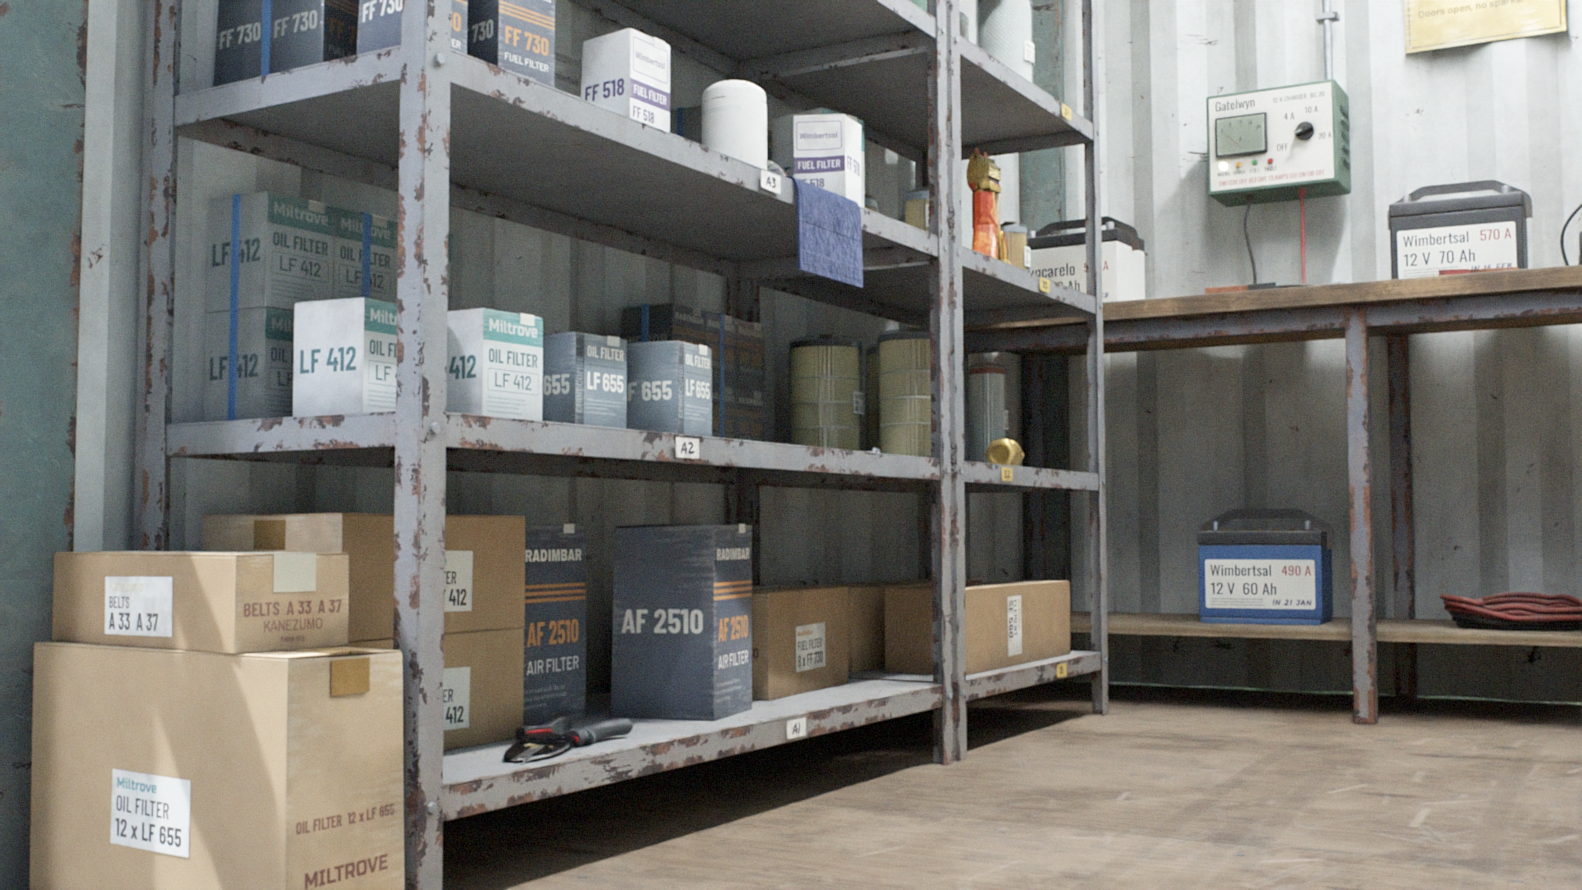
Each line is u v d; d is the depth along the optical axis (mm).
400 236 1538
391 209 2096
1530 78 3462
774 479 2744
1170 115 3875
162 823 1429
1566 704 3345
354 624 1648
